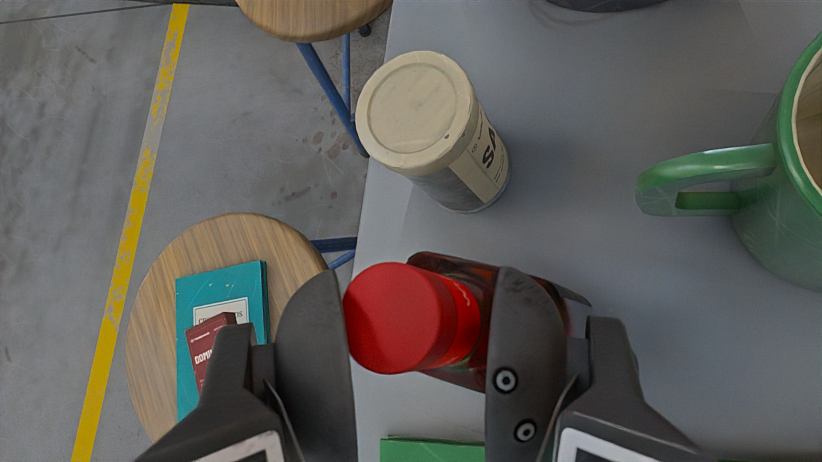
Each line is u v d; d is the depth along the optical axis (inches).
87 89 60.85
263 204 48.88
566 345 3.91
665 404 9.11
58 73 63.30
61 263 56.68
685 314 9.28
